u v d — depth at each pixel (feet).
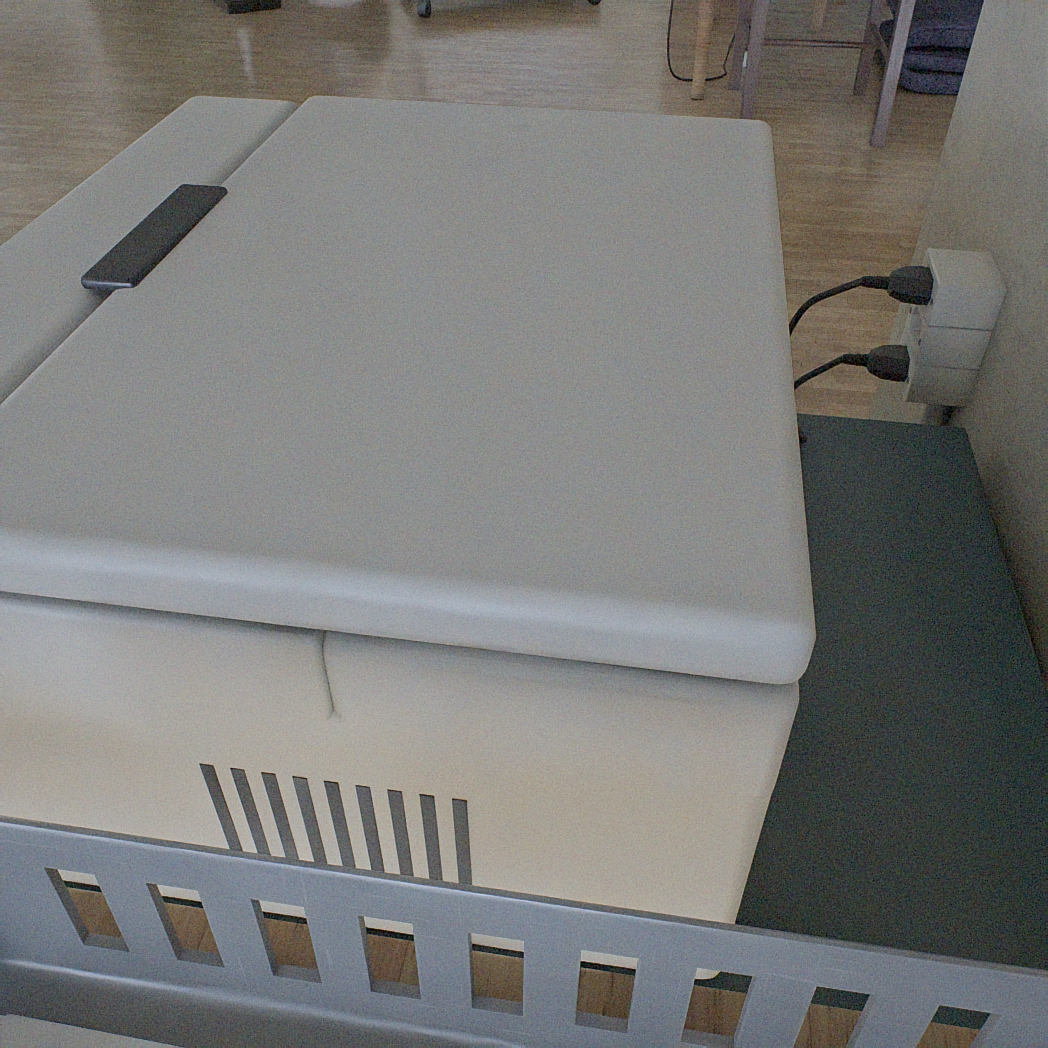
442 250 1.382
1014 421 2.117
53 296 1.303
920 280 2.327
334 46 11.365
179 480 0.986
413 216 1.468
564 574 0.885
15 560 0.926
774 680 0.872
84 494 0.968
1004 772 1.524
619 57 11.079
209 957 0.775
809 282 6.978
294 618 0.915
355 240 1.405
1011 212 2.273
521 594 0.870
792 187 8.276
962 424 2.470
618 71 10.687
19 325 1.245
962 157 2.716
